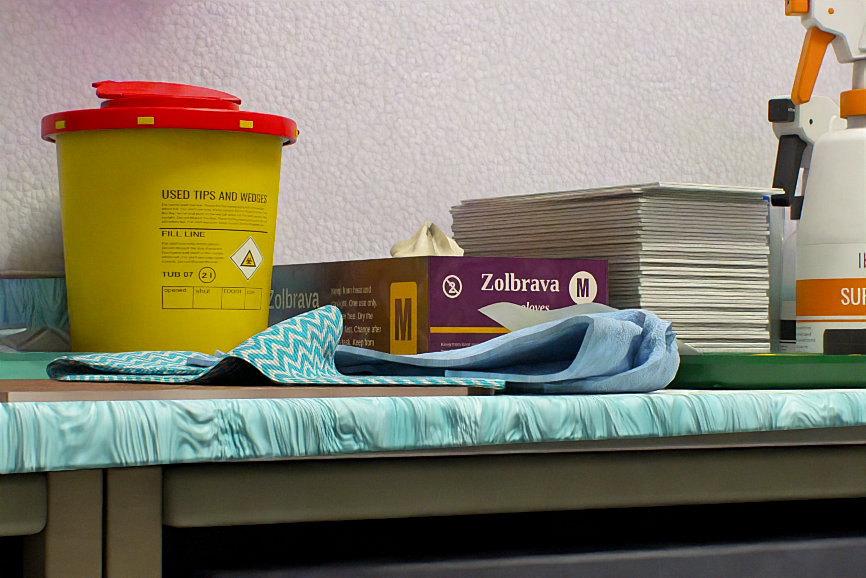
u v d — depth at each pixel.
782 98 1.513
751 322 1.300
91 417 0.770
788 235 1.619
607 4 1.541
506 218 1.372
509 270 1.210
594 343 0.914
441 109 1.470
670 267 1.266
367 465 0.841
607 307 1.039
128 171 1.202
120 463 0.771
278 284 1.342
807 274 1.417
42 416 0.761
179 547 0.835
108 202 1.207
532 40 1.508
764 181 1.609
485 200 1.389
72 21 1.339
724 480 0.927
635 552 0.898
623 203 1.271
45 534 0.781
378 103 1.446
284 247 1.409
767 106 1.612
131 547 0.796
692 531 0.958
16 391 0.806
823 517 0.996
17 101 1.320
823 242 1.405
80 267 1.224
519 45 1.503
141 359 1.006
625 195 1.272
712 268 1.284
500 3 1.495
